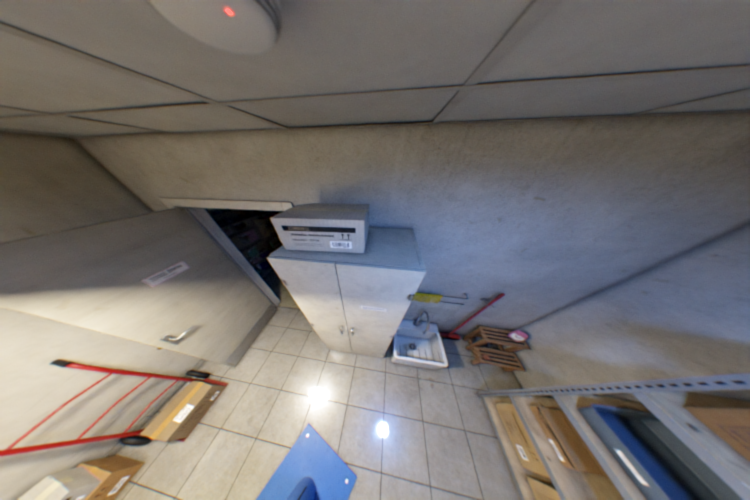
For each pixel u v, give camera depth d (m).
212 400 1.363
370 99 0.371
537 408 0.999
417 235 0.945
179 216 1.061
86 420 0.995
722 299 0.673
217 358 1.417
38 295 0.630
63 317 0.686
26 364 0.797
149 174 0.925
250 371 1.590
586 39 0.198
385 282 0.621
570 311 1.187
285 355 1.725
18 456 0.808
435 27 0.179
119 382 1.108
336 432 1.224
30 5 0.154
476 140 0.587
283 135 0.673
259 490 1.005
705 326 0.699
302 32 0.186
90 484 0.889
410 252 0.658
